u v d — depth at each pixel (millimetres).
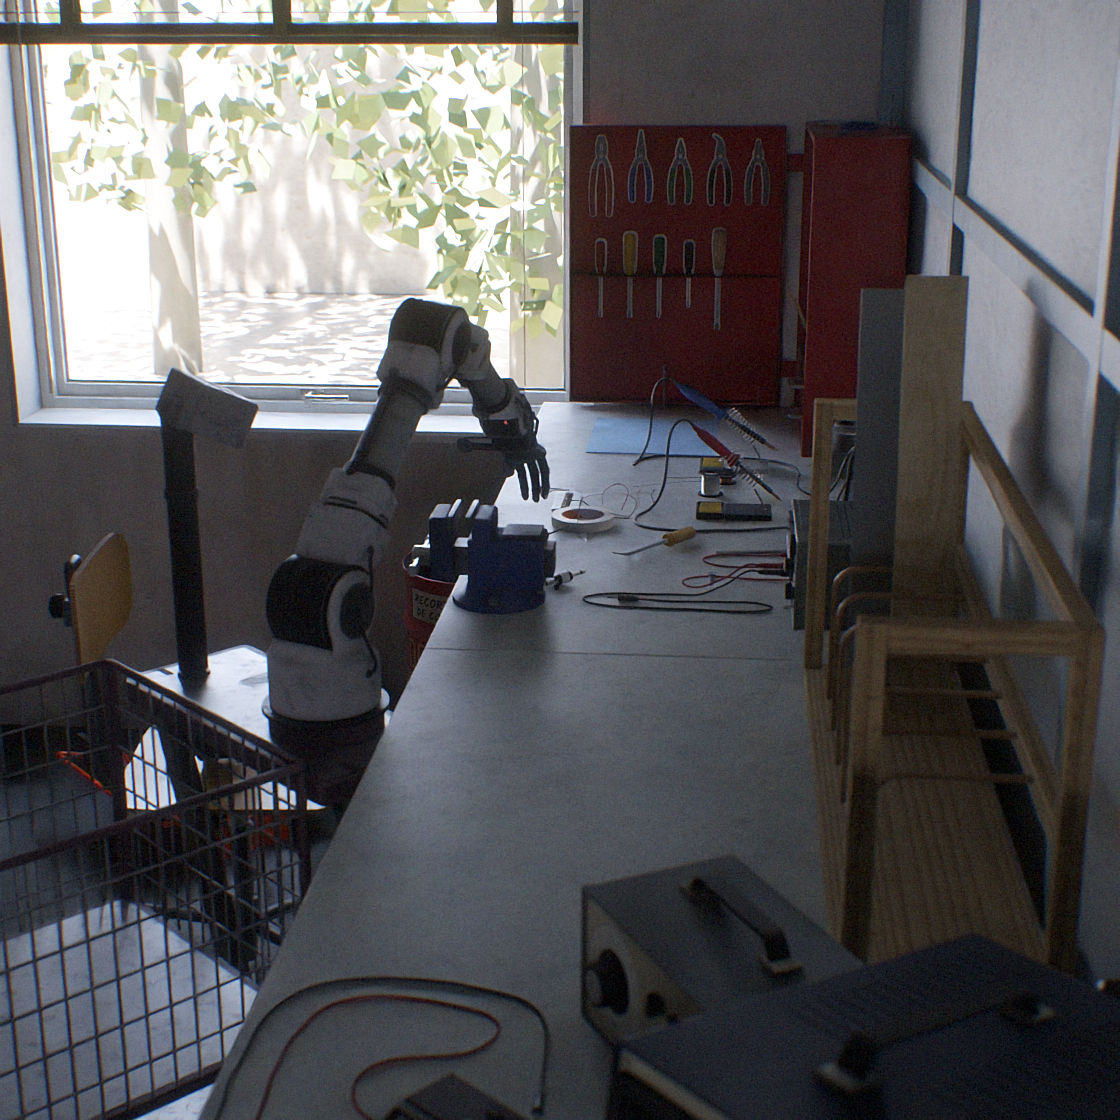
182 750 2683
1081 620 1540
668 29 3993
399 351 2487
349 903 1882
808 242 4045
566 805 2110
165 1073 2254
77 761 4451
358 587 2358
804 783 2168
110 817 4145
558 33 4006
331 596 2328
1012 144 2385
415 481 4371
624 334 4160
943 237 3131
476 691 2460
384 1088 1562
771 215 4045
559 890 1909
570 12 3990
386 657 4519
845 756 2059
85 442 4424
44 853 2014
